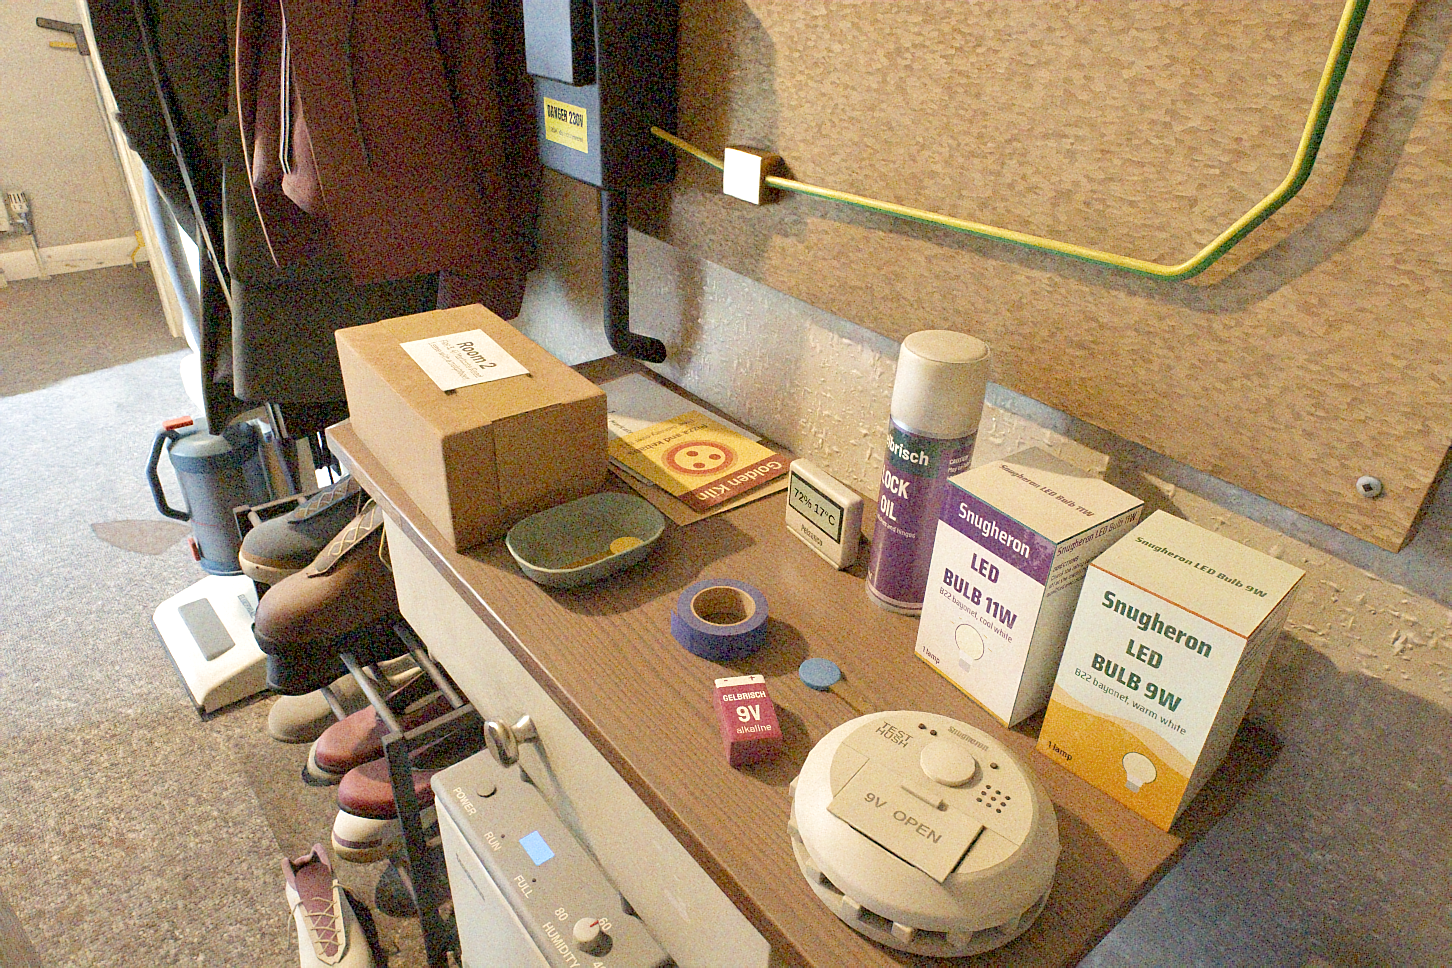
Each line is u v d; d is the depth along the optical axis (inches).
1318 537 17.42
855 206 22.48
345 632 43.85
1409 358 14.83
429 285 44.78
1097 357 19.07
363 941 47.54
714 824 16.78
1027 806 15.61
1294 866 19.82
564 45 25.19
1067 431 20.98
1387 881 18.36
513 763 21.89
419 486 24.50
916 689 19.98
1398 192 14.29
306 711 57.35
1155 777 16.77
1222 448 17.61
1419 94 13.73
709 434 29.19
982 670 19.22
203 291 41.89
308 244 34.28
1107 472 20.50
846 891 14.79
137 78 36.65
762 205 24.72
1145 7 16.34
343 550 43.49
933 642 20.26
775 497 26.49
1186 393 17.84
